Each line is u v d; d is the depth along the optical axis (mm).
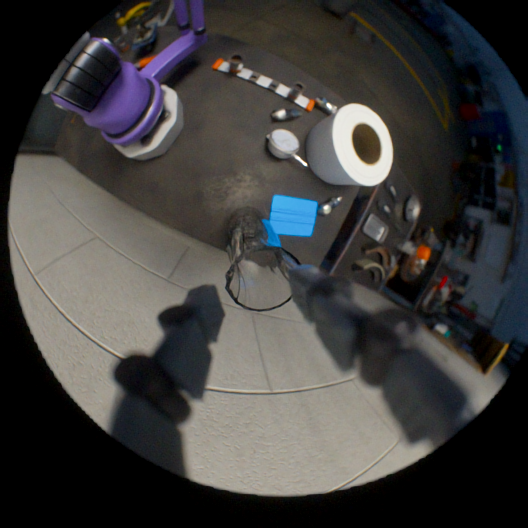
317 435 80
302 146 315
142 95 111
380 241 683
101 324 88
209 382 127
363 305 799
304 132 309
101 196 307
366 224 625
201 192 280
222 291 353
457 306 1645
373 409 130
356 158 236
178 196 267
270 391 152
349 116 217
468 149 2869
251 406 115
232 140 274
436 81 1750
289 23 878
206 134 257
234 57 193
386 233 680
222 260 508
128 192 229
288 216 335
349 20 966
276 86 258
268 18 800
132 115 117
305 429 91
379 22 1032
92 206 240
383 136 245
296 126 301
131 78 78
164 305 207
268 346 253
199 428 54
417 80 1541
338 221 380
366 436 66
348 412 128
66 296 60
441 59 1793
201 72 213
